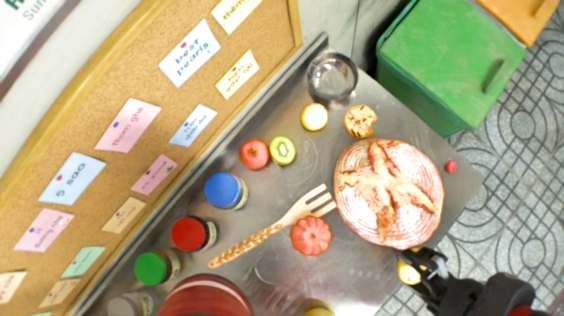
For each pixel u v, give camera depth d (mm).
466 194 857
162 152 640
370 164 774
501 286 432
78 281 690
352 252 863
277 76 868
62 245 555
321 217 880
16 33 257
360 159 801
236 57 615
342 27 983
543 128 1627
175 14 415
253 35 606
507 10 1129
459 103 1102
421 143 883
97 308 894
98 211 588
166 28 421
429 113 1300
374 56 1617
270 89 881
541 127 1628
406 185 766
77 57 353
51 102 363
